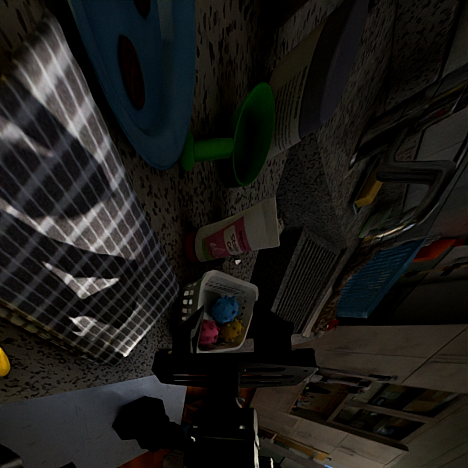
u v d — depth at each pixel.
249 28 0.253
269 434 2.107
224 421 0.145
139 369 0.328
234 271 0.393
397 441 2.892
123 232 0.169
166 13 0.196
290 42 0.292
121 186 0.160
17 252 0.139
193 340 0.215
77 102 0.135
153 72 0.203
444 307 2.489
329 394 3.454
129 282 0.190
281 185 0.492
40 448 0.428
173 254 0.280
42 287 0.152
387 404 3.042
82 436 0.490
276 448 1.747
